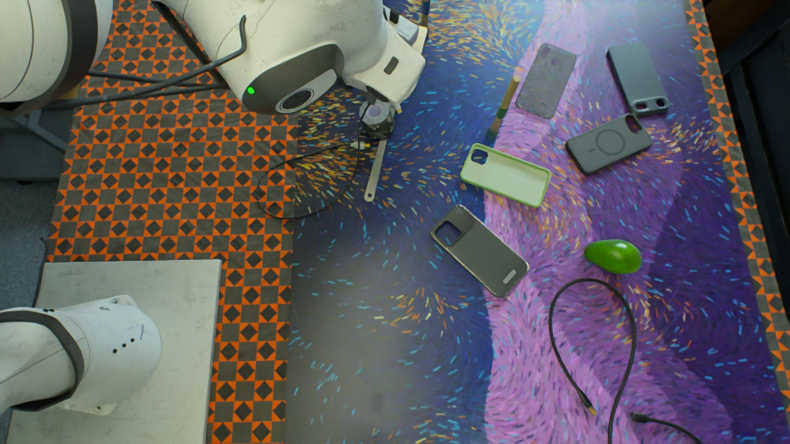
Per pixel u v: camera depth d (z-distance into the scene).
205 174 0.817
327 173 0.814
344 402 0.702
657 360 0.717
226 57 0.367
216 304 0.740
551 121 0.841
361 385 0.709
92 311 0.640
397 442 0.685
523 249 0.771
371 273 0.760
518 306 0.743
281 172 0.817
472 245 0.761
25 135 1.622
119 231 0.787
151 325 0.719
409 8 0.917
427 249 0.772
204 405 0.692
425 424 0.692
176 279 0.748
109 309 0.664
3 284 1.602
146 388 0.699
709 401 0.699
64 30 0.227
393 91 0.505
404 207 0.794
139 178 0.816
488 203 0.795
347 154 0.824
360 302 0.747
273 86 0.405
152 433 0.681
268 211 0.796
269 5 0.378
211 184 0.811
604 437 0.685
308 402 0.702
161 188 0.810
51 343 0.508
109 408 0.682
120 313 0.679
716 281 0.753
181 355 0.713
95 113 0.855
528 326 0.734
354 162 0.820
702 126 0.836
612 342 0.725
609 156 0.807
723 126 0.838
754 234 0.778
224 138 0.838
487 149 0.822
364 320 0.738
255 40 0.390
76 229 0.788
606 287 0.751
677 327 0.732
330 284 0.756
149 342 0.696
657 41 0.891
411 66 0.505
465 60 0.881
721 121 0.841
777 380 0.709
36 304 0.738
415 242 0.776
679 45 0.888
